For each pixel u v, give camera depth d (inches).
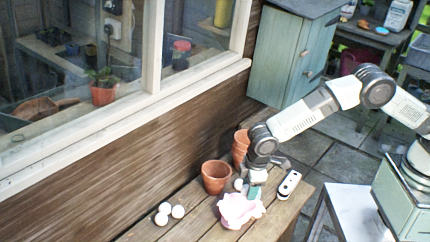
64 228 42.69
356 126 136.37
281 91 61.93
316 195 104.33
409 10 119.74
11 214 35.42
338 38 161.41
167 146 52.85
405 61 115.39
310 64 64.18
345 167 116.10
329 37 66.63
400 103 42.00
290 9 54.85
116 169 45.89
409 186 48.33
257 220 53.39
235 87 63.21
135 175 49.95
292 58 58.61
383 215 53.43
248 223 52.78
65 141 36.97
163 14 40.93
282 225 53.19
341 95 40.18
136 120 42.77
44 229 39.78
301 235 91.98
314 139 126.74
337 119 138.88
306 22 55.20
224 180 54.05
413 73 115.56
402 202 48.80
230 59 56.84
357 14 134.03
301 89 65.76
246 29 57.08
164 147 52.36
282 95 62.10
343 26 121.17
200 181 58.66
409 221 47.32
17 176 33.44
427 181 48.47
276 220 53.83
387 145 128.54
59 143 36.46
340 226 54.36
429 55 110.96
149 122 47.37
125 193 49.42
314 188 60.35
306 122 41.51
